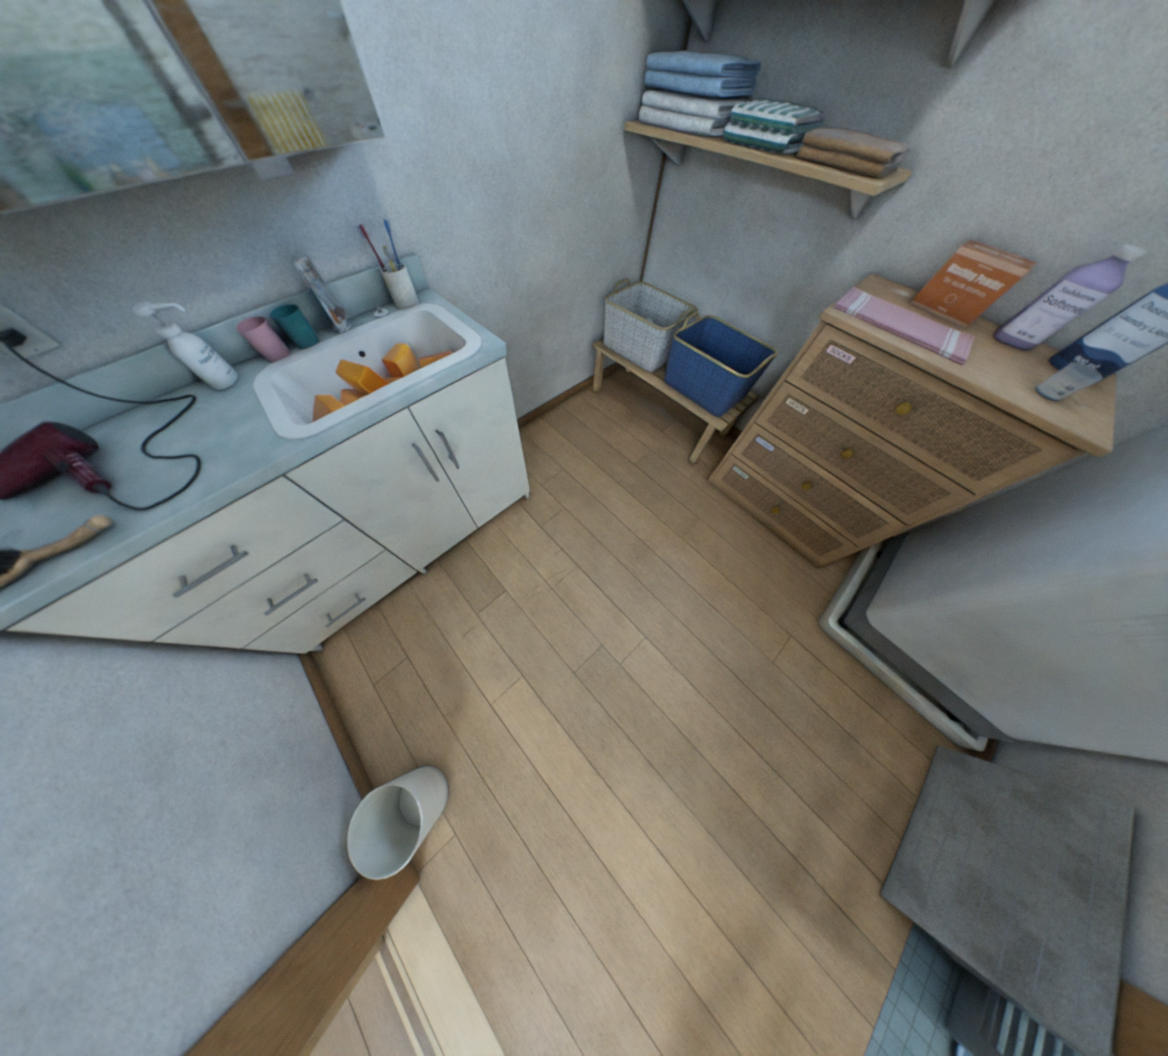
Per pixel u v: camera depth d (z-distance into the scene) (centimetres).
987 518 92.8
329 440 64.2
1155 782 67.1
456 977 76.7
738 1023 73.0
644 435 174.9
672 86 84.6
